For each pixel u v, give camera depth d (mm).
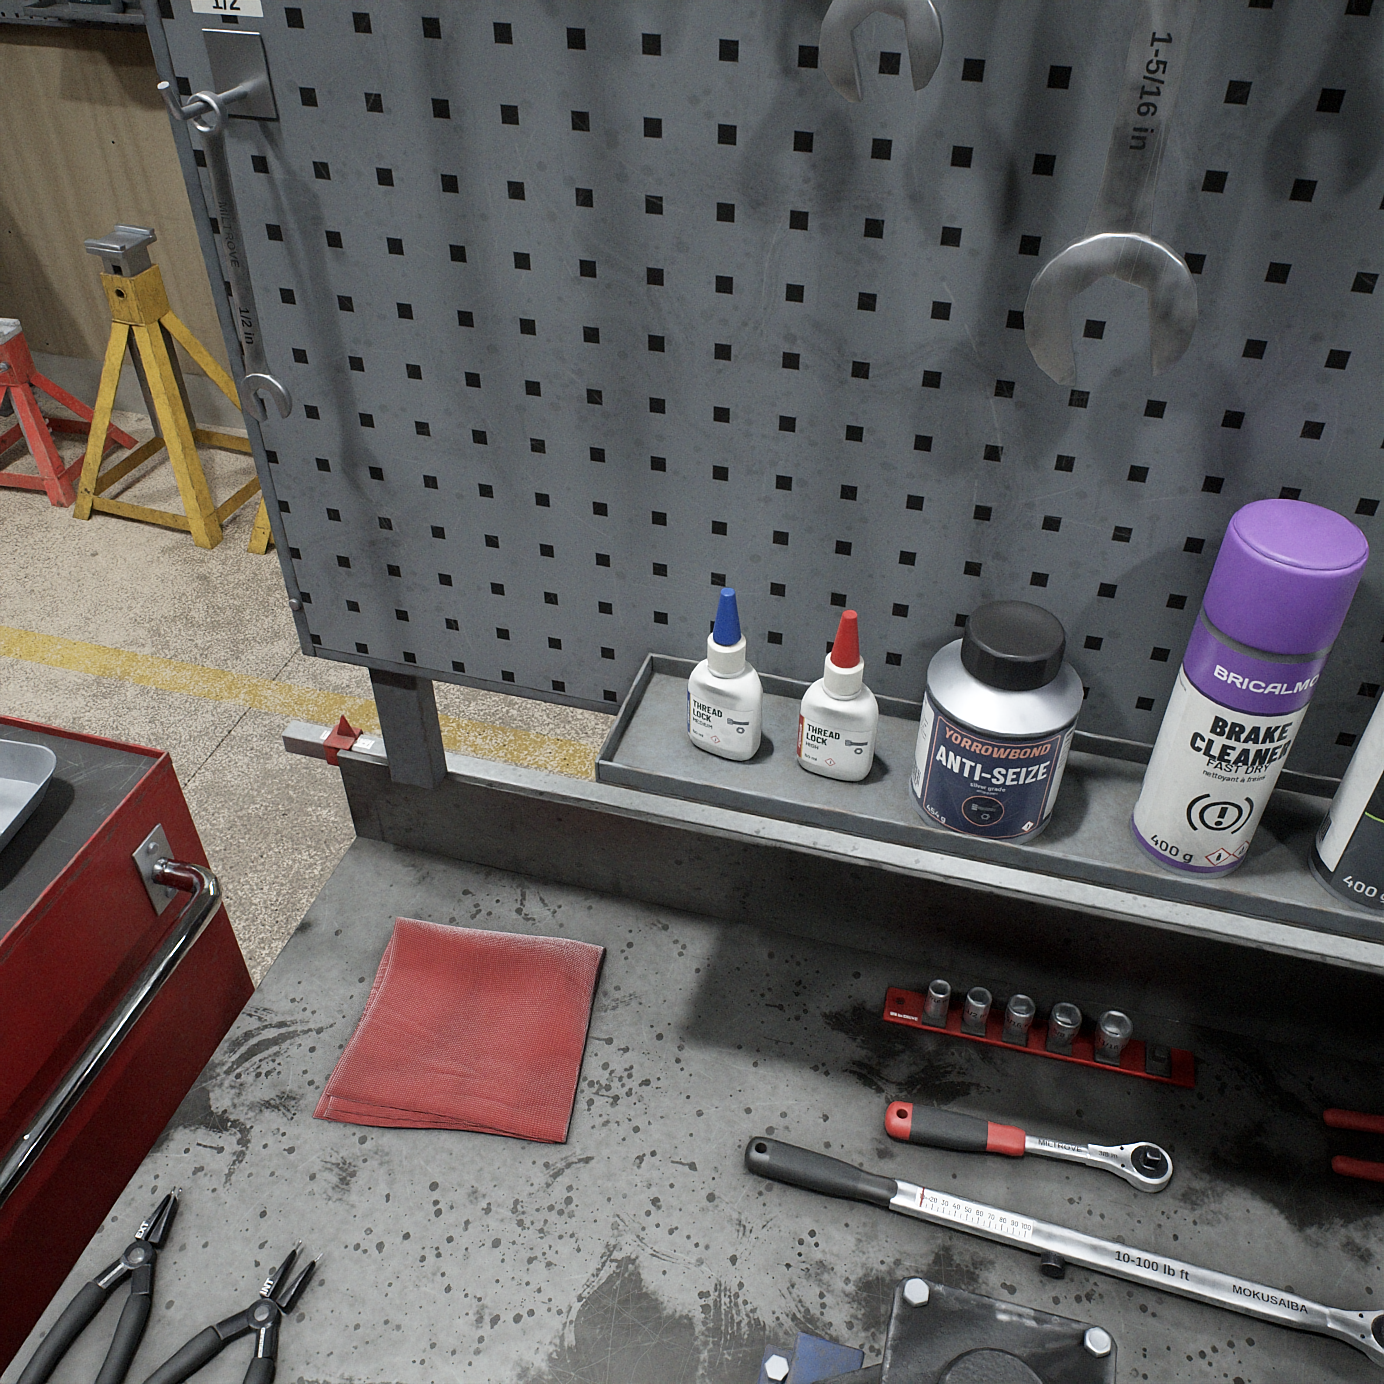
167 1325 806
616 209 656
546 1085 933
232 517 3170
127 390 3534
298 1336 802
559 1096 927
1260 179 564
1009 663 663
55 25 2853
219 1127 912
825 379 684
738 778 774
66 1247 1081
